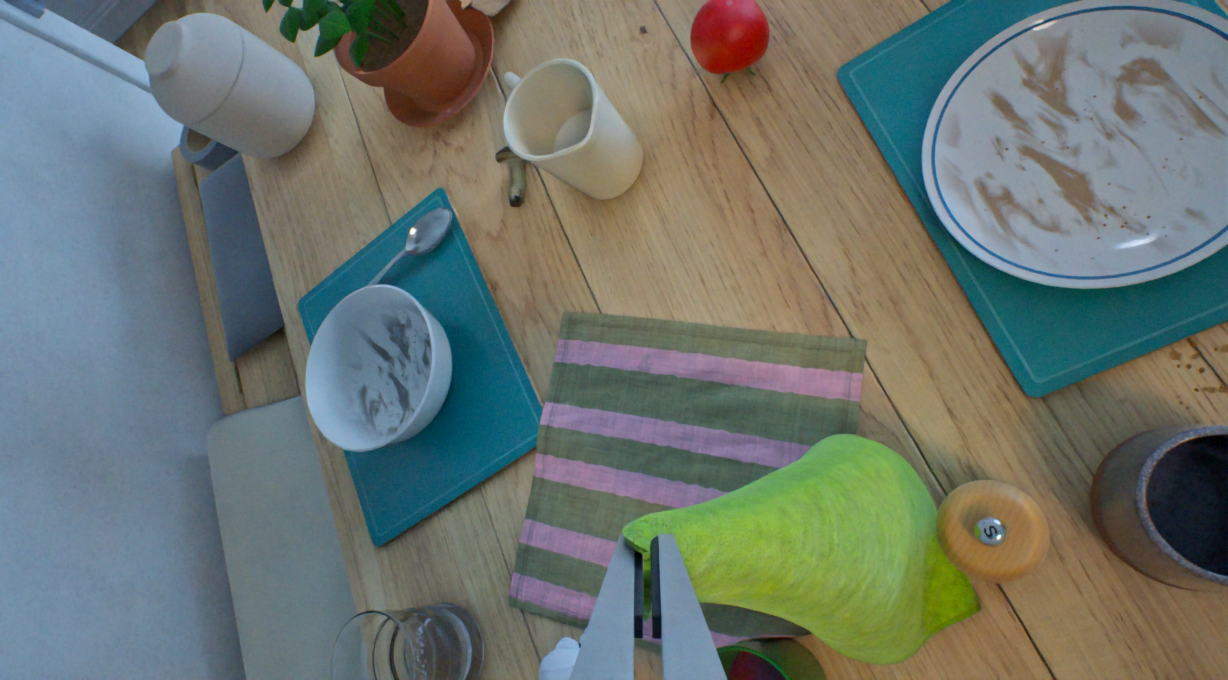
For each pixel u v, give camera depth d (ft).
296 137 2.834
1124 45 1.682
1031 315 1.688
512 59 2.552
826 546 0.927
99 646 3.170
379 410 2.425
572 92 2.119
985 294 1.738
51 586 3.132
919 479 1.587
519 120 2.085
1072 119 1.712
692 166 2.165
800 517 0.888
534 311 2.309
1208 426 1.250
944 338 1.777
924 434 1.756
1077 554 1.580
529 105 2.098
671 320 2.094
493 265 2.415
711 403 1.995
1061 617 1.571
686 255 2.118
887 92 1.934
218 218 4.345
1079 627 1.555
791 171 2.028
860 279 1.891
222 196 4.371
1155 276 1.542
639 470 2.047
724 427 1.965
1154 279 1.599
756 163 2.078
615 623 0.543
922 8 1.957
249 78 2.590
